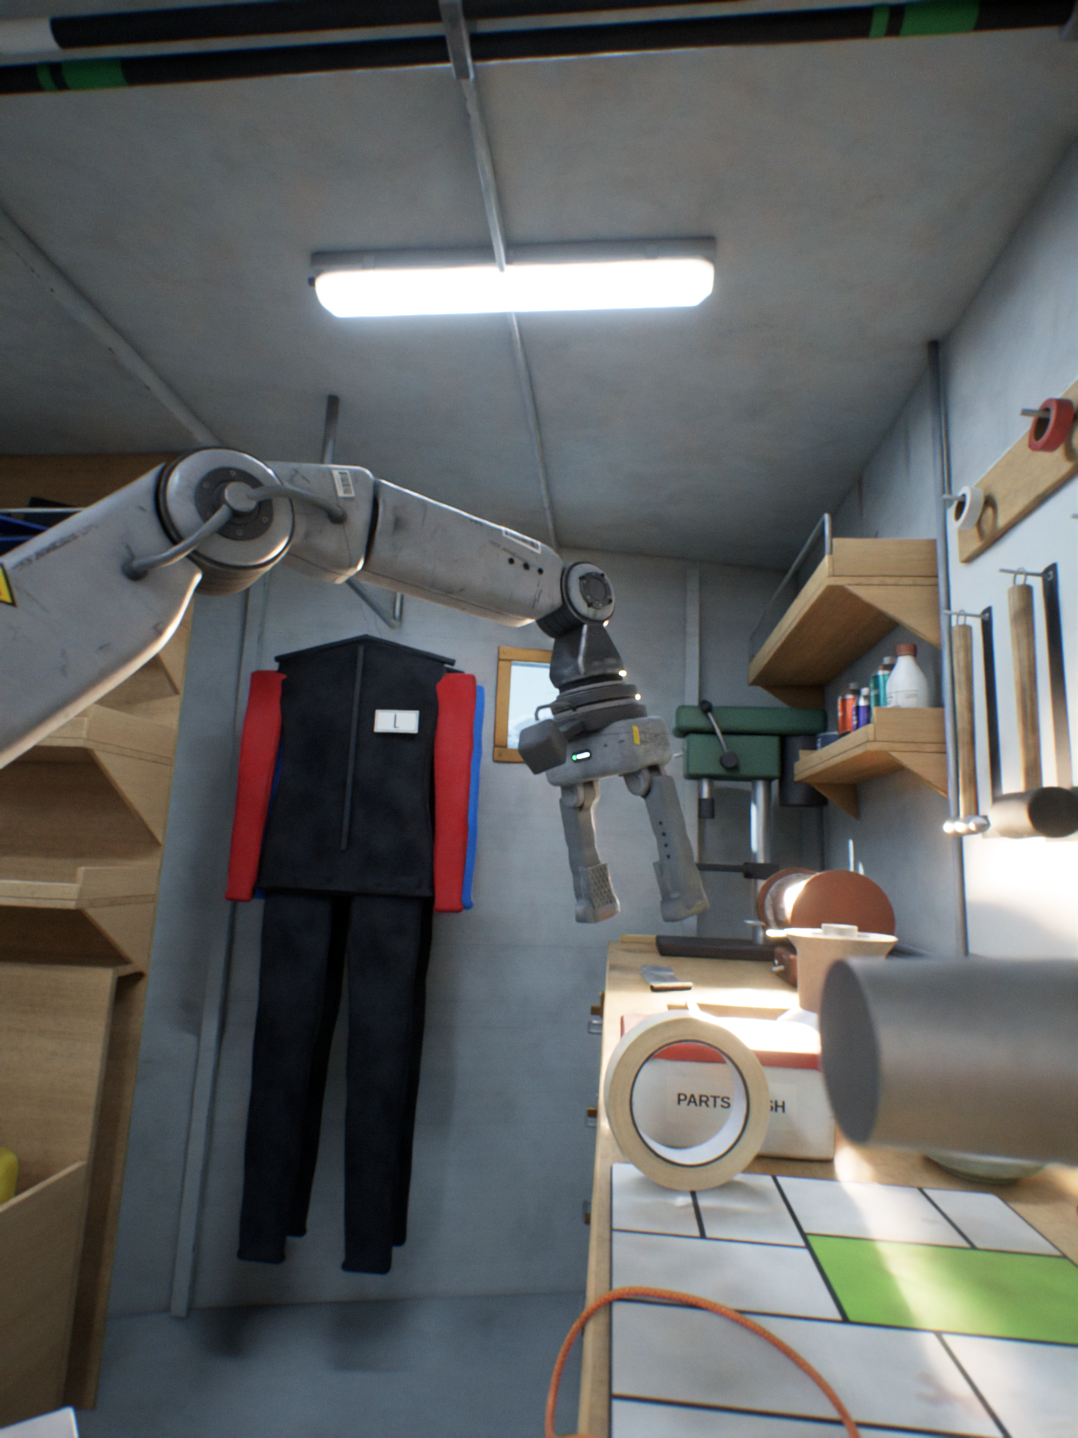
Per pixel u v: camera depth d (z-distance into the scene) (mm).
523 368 1432
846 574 1345
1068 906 926
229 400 1653
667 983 1376
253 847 1797
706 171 1058
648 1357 338
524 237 1184
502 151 1041
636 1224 461
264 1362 1694
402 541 467
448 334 1413
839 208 1108
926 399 1454
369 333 1419
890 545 1346
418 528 476
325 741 1817
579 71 930
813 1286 401
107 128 1031
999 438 1167
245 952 2029
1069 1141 127
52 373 1584
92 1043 1534
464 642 2258
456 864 1743
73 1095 1520
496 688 2242
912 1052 129
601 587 547
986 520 1129
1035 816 889
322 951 1747
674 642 2364
